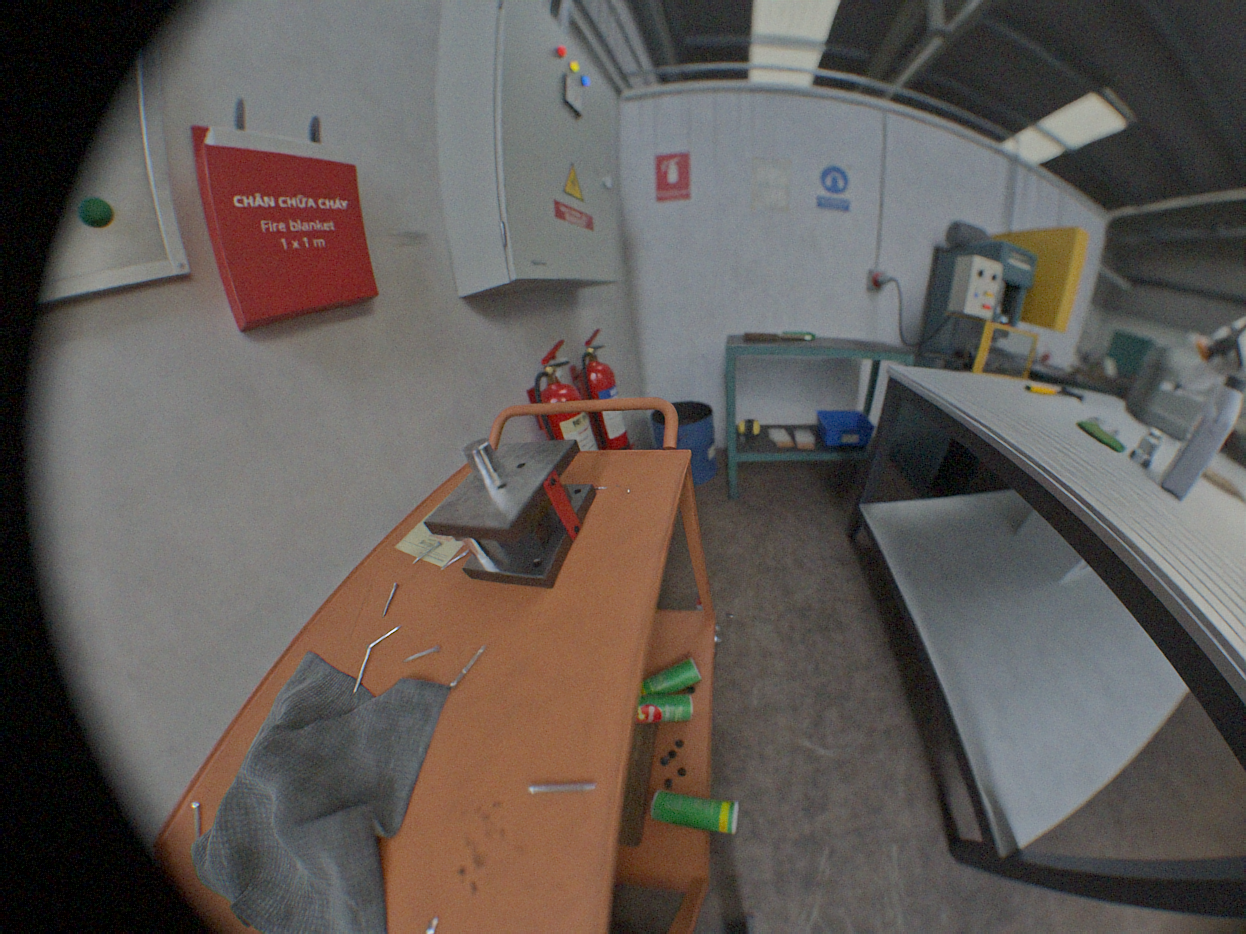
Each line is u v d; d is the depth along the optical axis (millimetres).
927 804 348
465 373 456
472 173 274
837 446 1443
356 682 83
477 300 457
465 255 359
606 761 116
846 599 976
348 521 199
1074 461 336
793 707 648
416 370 331
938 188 1074
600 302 1088
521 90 234
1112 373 2517
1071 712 312
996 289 887
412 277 283
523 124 282
